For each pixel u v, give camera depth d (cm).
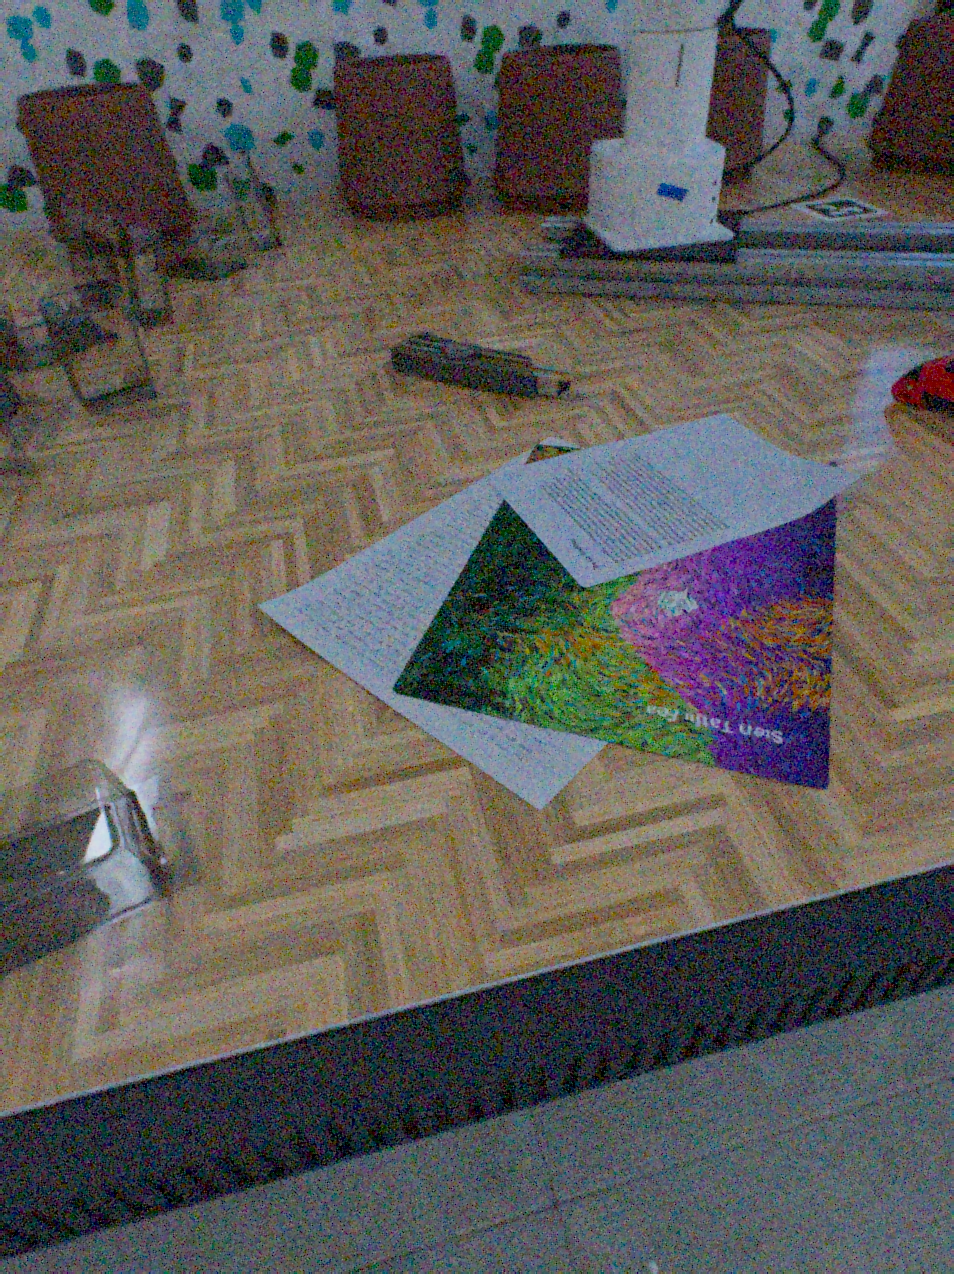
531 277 84.2
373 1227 87.8
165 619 46.3
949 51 104.4
